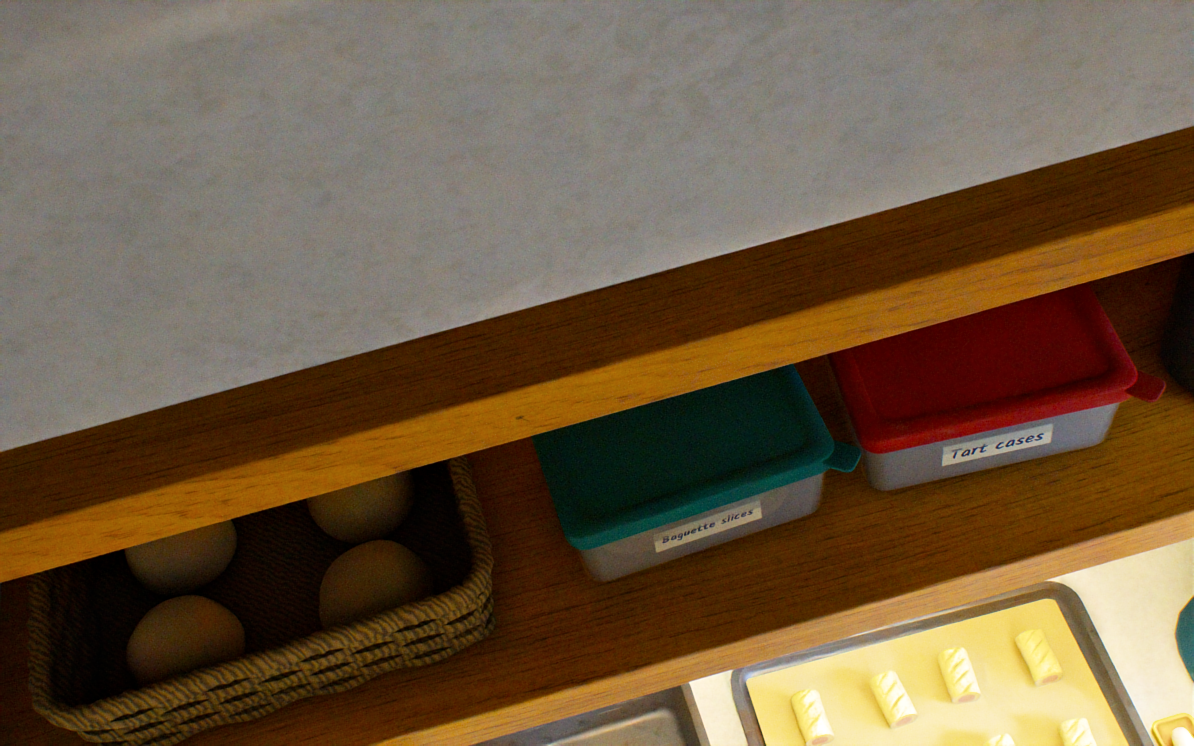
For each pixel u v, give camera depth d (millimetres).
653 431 944
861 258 702
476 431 695
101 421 512
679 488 912
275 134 436
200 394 514
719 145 482
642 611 943
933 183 521
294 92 426
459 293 506
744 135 481
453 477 934
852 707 1470
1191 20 490
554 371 684
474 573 879
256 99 425
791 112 479
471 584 875
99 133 421
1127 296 1053
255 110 428
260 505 699
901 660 1496
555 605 955
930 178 519
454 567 977
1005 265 695
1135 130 525
